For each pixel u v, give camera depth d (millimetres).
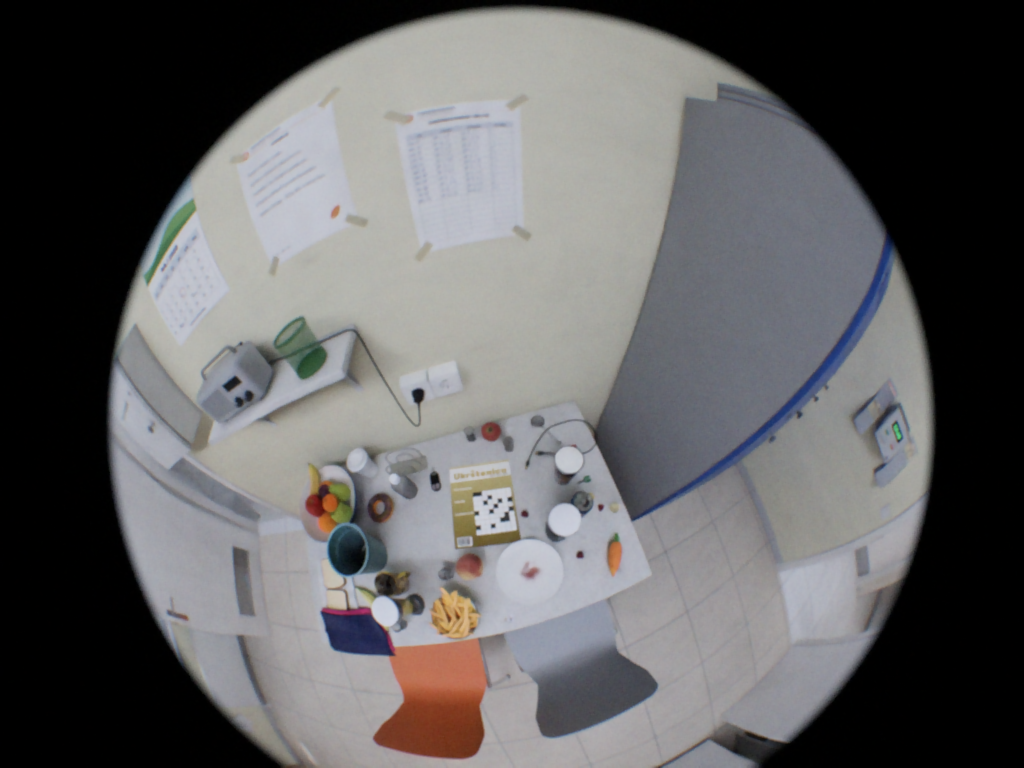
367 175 233
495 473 848
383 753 458
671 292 540
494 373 765
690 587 1154
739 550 1216
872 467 345
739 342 391
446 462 876
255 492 810
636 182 353
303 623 982
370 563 580
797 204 111
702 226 349
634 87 132
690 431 629
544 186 350
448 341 613
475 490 818
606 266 546
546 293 579
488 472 851
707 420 553
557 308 627
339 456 841
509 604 633
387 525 755
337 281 375
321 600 585
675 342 595
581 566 686
